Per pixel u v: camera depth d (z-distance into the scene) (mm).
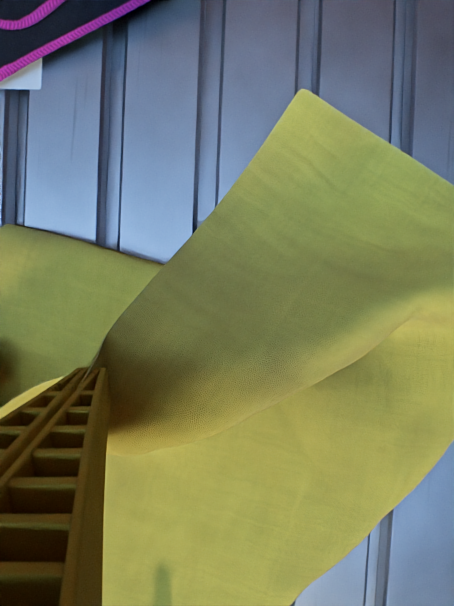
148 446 155
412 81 198
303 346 163
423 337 189
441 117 197
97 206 198
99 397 125
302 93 195
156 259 199
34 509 86
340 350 163
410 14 200
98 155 197
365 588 205
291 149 196
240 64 196
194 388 161
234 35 196
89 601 70
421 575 204
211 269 184
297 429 194
